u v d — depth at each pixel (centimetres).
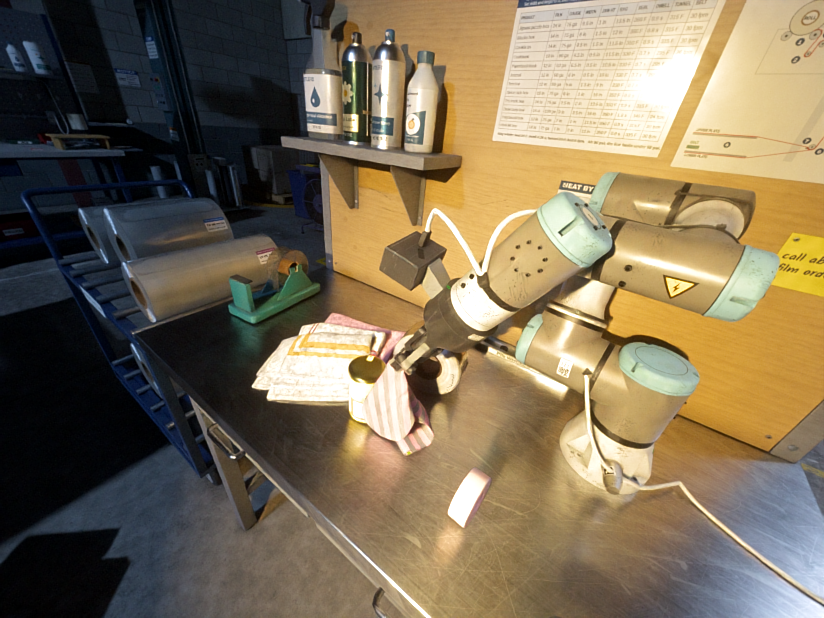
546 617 34.3
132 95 442.2
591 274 31.5
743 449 56.0
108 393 161.2
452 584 36.1
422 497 44.3
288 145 75.8
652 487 46.0
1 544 104.5
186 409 135.4
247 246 105.1
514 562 38.5
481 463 49.6
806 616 36.2
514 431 55.4
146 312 92.2
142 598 95.9
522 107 57.5
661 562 39.7
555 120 55.4
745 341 51.8
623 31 46.5
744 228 37.2
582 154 55.0
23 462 128.0
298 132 645.8
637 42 46.1
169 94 386.6
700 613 35.6
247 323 77.2
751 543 42.5
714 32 41.7
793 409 51.5
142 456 134.1
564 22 49.9
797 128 40.7
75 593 95.6
